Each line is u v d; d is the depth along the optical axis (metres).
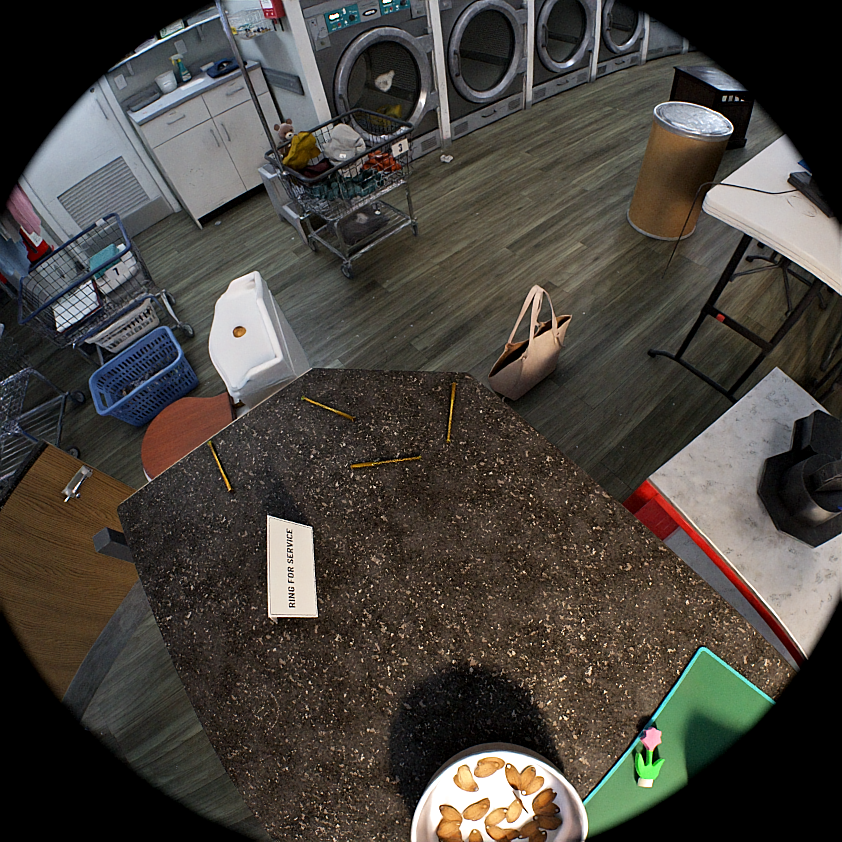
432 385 0.818
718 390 1.628
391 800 0.479
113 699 1.369
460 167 2.914
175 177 2.617
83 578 1.118
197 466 0.796
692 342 1.855
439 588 0.620
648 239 2.260
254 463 0.782
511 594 0.601
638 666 0.524
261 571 0.670
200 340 2.330
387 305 2.254
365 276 2.407
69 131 2.295
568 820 0.424
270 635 0.615
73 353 2.481
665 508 0.792
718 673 0.495
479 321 2.100
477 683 0.545
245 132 2.710
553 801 0.446
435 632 0.588
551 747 0.490
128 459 1.961
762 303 1.918
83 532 1.078
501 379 1.672
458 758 0.447
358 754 0.515
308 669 0.582
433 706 0.537
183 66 2.444
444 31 2.442
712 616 0.539
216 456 0.793
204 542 0.710
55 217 2.630
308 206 2.159
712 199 1.121
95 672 1.244
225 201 2.960
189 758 1.243
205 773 1.213
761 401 0.832
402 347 2.081
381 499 0.708
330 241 2.642
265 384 1.060
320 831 0.462
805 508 0.655
